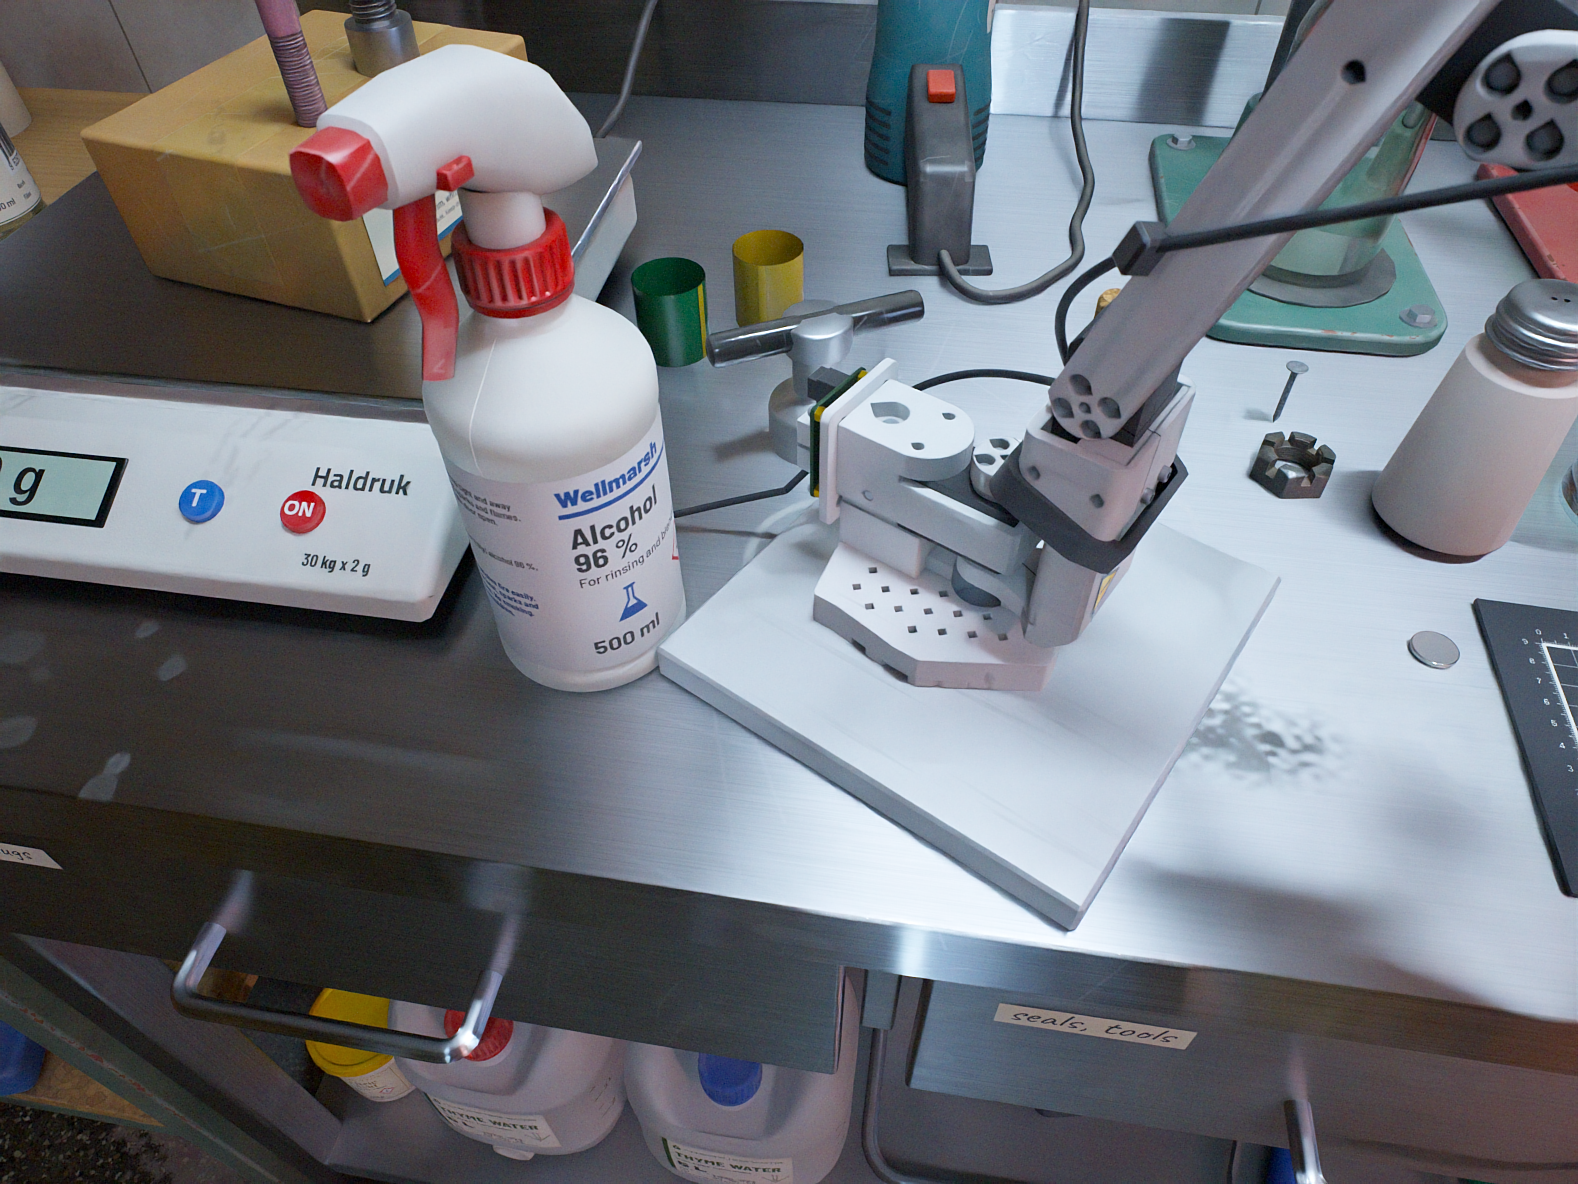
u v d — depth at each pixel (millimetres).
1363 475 475
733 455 492
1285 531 451
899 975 435
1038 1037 393
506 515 331
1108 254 610
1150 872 344
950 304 576
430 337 278
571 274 305
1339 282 560
